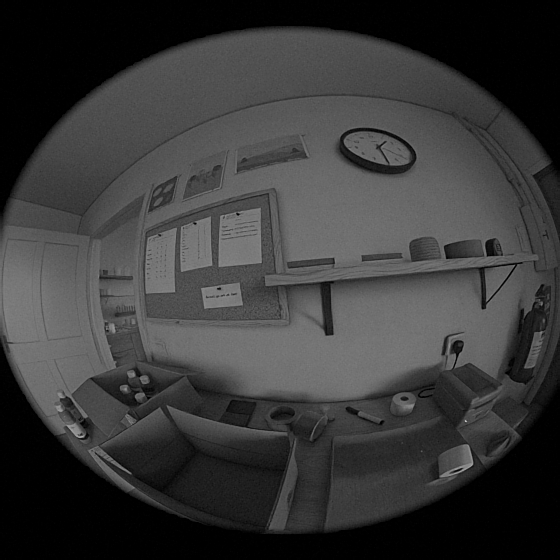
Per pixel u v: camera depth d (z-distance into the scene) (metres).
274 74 0.298
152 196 0.638
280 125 0.524
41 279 0.360
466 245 0.234
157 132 0.566
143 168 0.716
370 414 0.340
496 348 0.319
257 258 0.490
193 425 0.194
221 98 0.446
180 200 0.592
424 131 0.390
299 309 0.483
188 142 0.636
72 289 0.676
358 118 0.456
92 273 0.902
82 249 0.769
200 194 0.566
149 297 0.580
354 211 0.462
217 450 0.182
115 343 1.184
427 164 0.404
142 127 0.447
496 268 0.344
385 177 0.442
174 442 0.160
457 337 0.363
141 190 0.660
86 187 0.681
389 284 0.438
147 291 0.582
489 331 0.340
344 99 0.468
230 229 0.511
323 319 0.469
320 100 0.494
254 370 0.502
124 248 1.881
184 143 0.643
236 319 0.497
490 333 0.338
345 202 0.467
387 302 0.437
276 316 0.474
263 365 0.497
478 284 0.367
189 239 0.543
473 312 0.368
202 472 0.120
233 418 0.361
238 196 0.508
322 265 0.299
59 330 0.474
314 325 0.473
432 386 0.373
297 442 0.266
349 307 0.457
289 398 0.477
